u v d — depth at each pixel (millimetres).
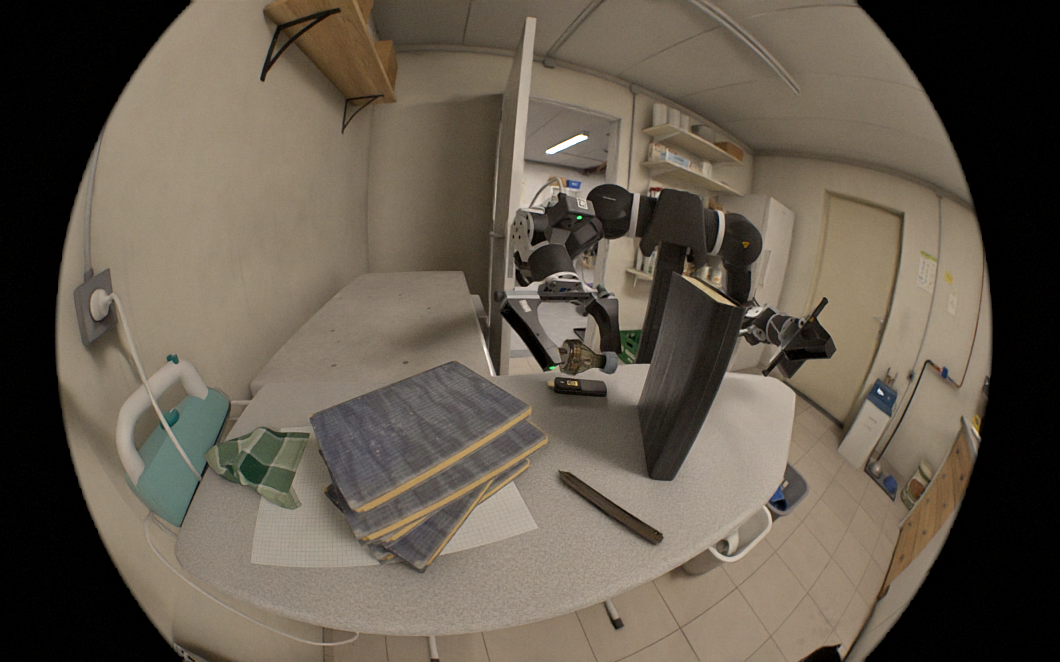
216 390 282
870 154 708
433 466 204
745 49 699
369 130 1370
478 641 569
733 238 476
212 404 256
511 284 1152
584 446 349
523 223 366
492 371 563
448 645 538
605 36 1079
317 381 456
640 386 489
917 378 625
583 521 247
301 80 486
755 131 1682
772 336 372
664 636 544
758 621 452
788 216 1800
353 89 811
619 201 552
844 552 499
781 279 2078
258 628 182
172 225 204
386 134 1467
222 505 156
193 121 157
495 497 269
